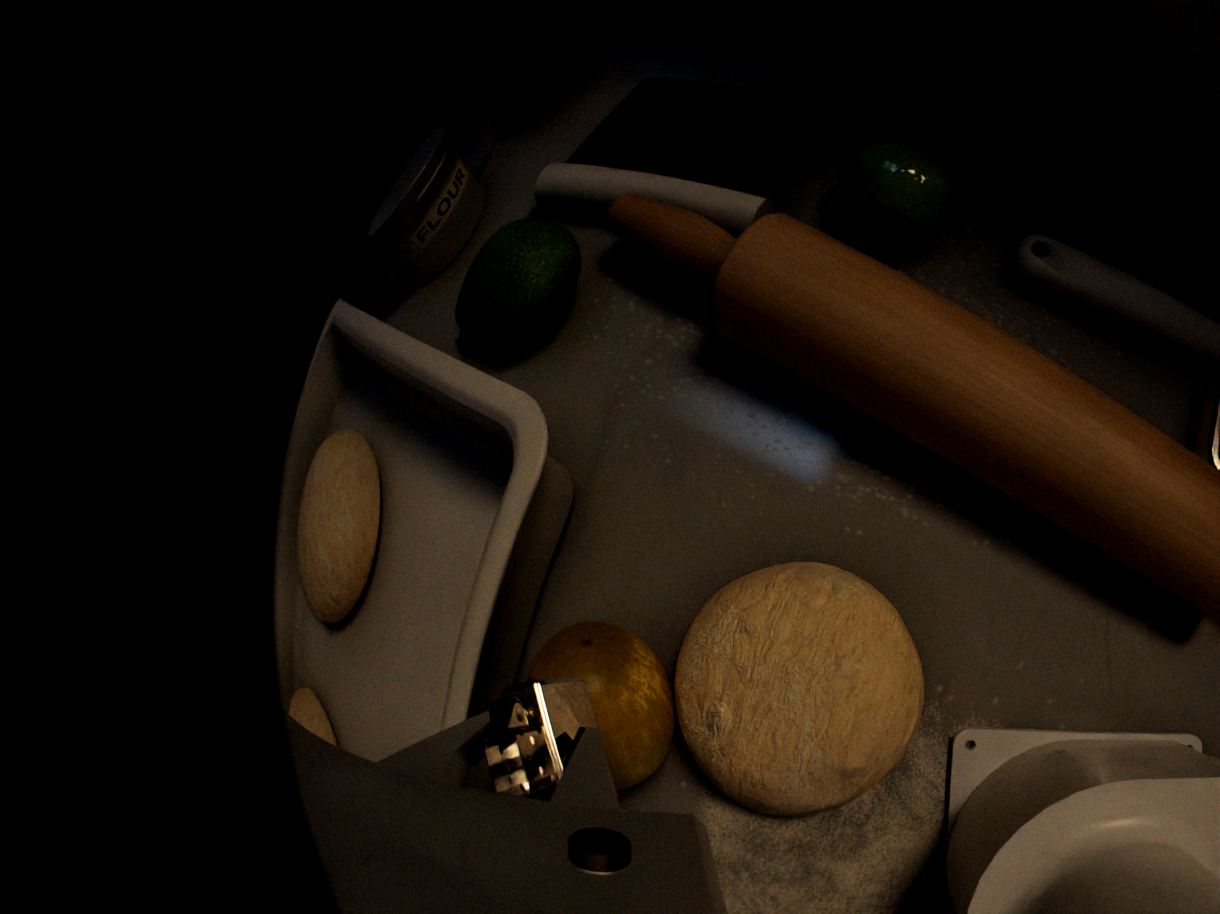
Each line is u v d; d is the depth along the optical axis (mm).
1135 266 298
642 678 190
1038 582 282
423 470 195
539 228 170
